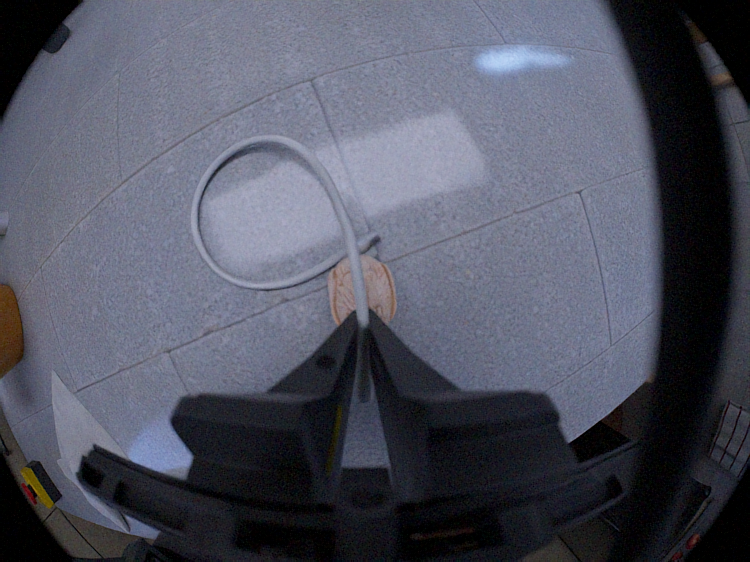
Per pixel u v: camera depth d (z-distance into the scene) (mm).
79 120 124
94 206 137
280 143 132
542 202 160
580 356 173
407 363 85
